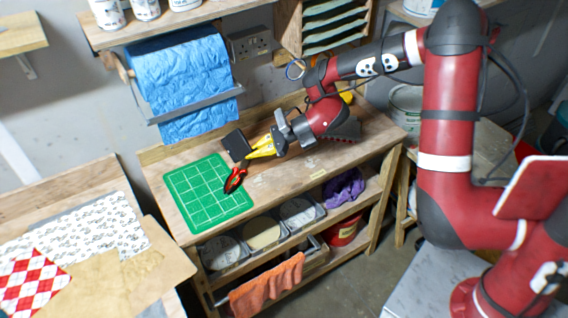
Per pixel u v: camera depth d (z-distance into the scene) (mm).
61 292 1077
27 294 1075
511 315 857
